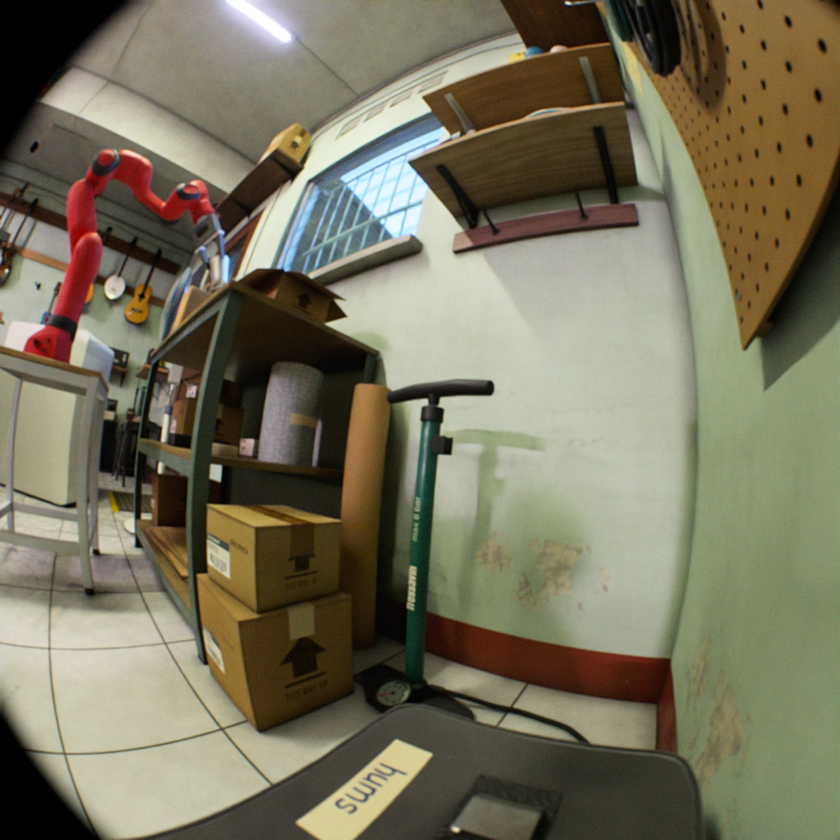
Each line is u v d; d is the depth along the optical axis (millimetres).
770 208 118
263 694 340
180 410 877
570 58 569
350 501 715
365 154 1349
